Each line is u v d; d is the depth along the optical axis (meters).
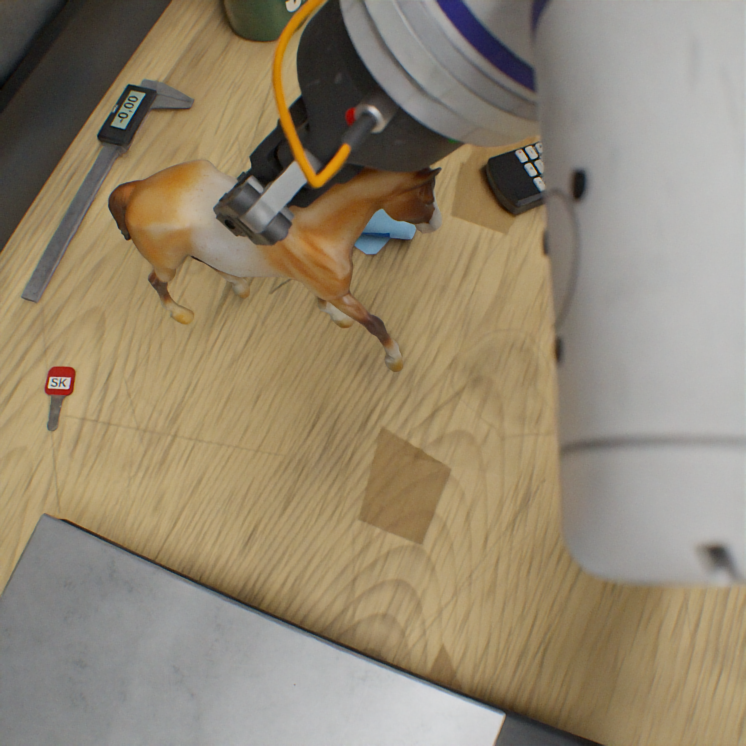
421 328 0.648
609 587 0.572
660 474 0.133
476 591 0.574
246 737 0.471
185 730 0.473
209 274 0.670
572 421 0.158
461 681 0.551
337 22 0.282
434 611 0.569
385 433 0.617
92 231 0.688
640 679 0.547
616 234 0.146
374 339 0.645
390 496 0.600
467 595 0.573
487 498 0.598
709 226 0.132
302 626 0.529
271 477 0.607
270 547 0.588
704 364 0.129
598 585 0.572
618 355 0.144
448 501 0.598
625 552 0.140
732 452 0.124
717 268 0.130
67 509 0.601
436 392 0.628
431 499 0.598
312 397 0.629
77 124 0.718
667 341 0.135
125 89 0.726
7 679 0.485
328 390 0.631
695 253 0.133
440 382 0.631
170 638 0.494
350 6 0.257
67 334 0.653
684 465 0.130
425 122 0.269
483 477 0.603
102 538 0.549
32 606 0.501
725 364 0.127
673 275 0.135
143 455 0.615
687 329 0.132
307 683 0.483
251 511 0.598
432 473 0.605
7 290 0.670
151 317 0.657
